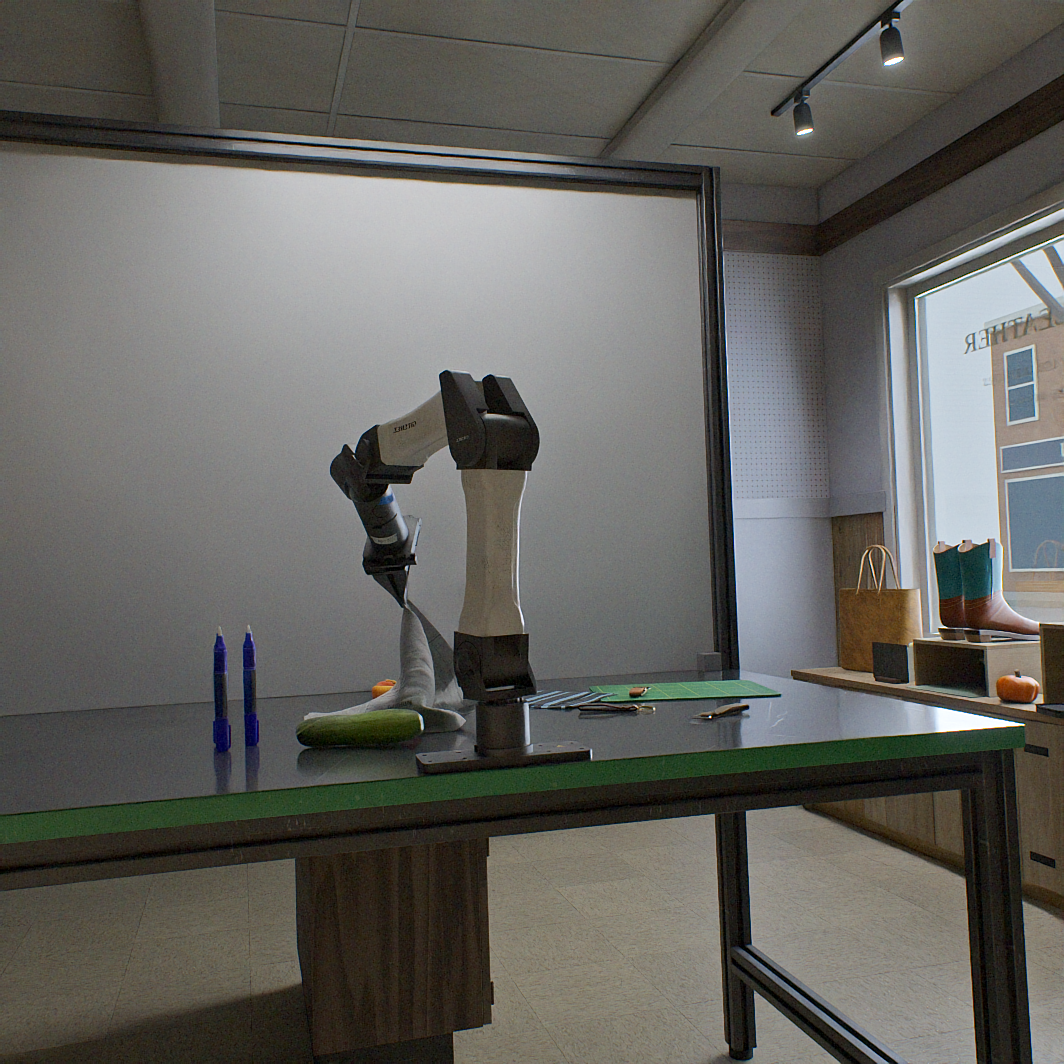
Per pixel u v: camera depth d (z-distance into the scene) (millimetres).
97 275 1868
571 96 3819
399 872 2016
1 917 3133
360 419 1980
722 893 2102
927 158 4064
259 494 1925
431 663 1494
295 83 3651
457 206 2048
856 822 3817
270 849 1096
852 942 2675
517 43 3425
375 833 1126
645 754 1212
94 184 1873
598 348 2113
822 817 3960
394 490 1991
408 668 1483
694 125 4110
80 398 1851
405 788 1126
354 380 1980
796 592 4742
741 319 4724
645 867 3384
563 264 2101
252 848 1091
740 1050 2066
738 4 3166
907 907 2927
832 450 4783
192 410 1900
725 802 1234
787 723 1406
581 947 2698
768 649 4690
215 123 3826
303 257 1965
